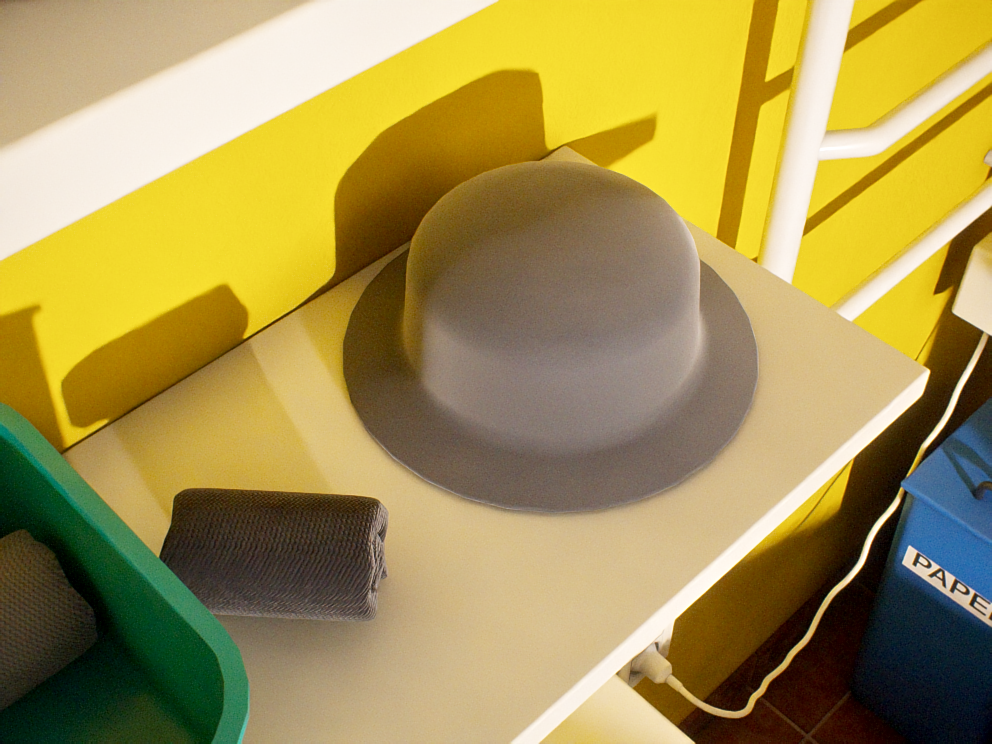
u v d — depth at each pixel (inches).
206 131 9.35
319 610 21.16
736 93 36.06
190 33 9.17
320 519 21.18
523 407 23.80
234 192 24.51
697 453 24.59
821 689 72.40
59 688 21.36
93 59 8.95
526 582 22.92
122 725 20.91
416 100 26.76
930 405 68.98
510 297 23.23
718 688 69.16
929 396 67.85
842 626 75.13
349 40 9.86
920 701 67.27
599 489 23.99
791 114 34.02
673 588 22.83
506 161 30.13
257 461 24.76
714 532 23.64
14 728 20.88
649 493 24.04
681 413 25.02
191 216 24.07
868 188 46.58
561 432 24.16
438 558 23.26
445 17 10.48
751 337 26.69
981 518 57.32
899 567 62.51
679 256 24.24
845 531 70.64
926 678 65.78
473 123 28.50
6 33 9.17
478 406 24.23
